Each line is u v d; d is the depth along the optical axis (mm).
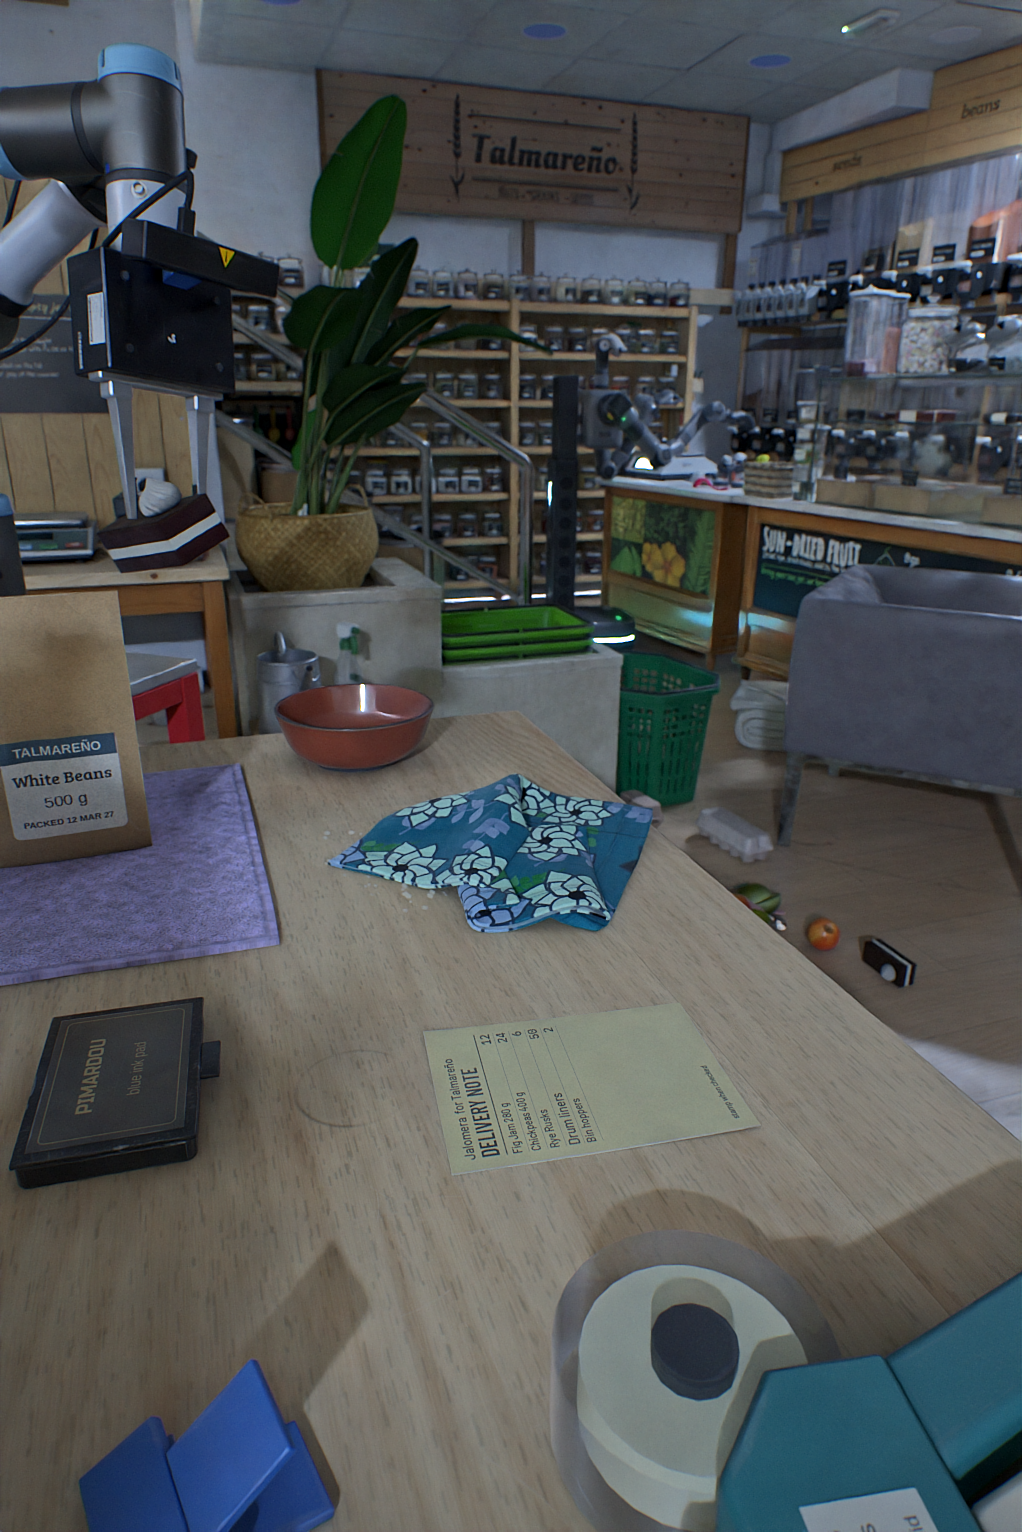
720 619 4550
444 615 2895
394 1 4149
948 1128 462
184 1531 278
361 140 2064
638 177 5653
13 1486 308
